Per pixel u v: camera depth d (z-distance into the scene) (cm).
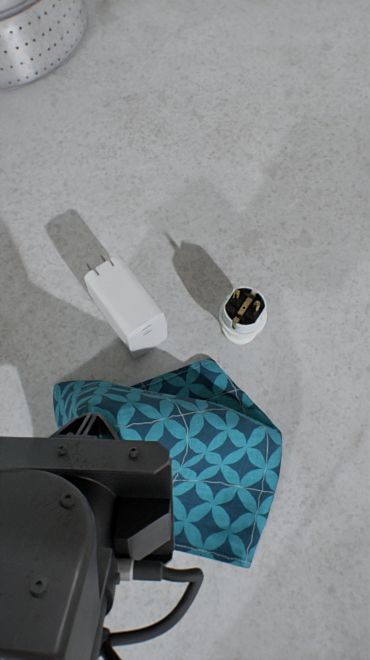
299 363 49.3
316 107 59.2
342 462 46.2
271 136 58.0
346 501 45.1
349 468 46.0
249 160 56.9
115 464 27.0
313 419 47.5
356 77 60.5
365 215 54.5
